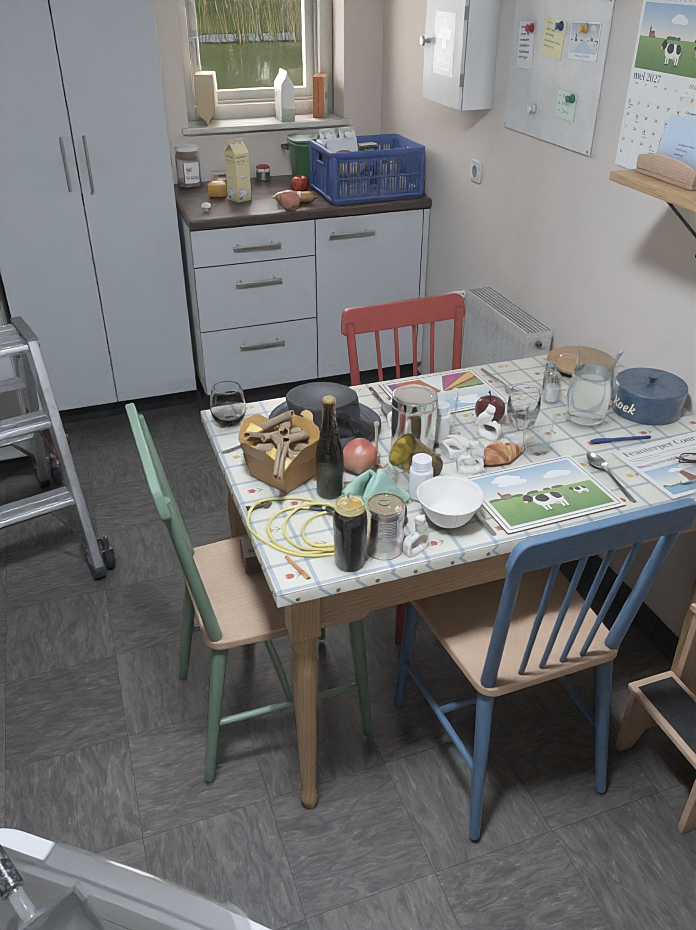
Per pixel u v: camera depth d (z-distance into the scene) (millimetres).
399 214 3281
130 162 2988
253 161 3547
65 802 1943
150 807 1932
